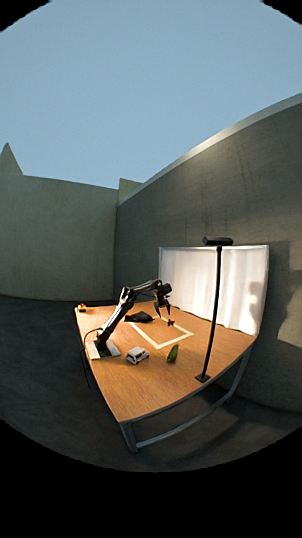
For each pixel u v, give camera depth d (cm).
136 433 33.8
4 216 263.6
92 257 387.2
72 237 364.7
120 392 38.2
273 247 91.6
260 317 78.2
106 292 393.5
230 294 107.7
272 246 92.5
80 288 357.2
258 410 35.5
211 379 46.4
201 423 42.5
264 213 100.8
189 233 174.9
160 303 98.7
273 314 79.3
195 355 69.8
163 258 194.3
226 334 90.4
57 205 350.0
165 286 102.6
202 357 66.8
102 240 407.9
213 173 150.3
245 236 114.4
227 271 115.6
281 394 34.5
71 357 130.0
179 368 58.5
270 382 52.0
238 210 122.6
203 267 137.4
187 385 44.1
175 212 201.8
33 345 122.3
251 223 110.6
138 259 282.9
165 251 192.1
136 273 284.9
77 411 46.1
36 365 87.4
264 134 96.6
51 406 38.5
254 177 109.2
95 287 379.5
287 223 83.4
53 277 323.1
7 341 98.5
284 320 69.9
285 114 73.8
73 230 368.1
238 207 122.8
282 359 56.2
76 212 376.9
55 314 242.5
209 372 51.9
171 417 55.3
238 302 100.0
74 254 362.3
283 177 86.0
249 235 111.2
